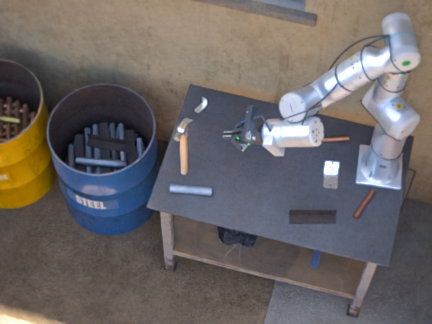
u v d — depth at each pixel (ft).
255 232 11.444
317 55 11.675
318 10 10.937
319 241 11.386
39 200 13.949
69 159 13.030
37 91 13.199
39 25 12.749
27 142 12.662
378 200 11.683
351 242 11.381
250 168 11.909
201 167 11.912
